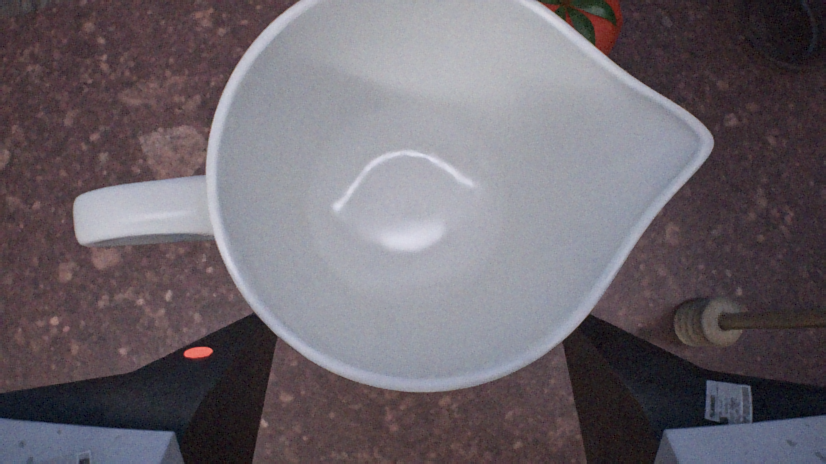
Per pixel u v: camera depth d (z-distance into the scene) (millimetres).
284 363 238
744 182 262
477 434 238
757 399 85
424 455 235
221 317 239
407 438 236
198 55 256
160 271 240
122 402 86
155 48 256
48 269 237
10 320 233
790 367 250
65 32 255
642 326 249
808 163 266
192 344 113
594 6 223
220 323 239
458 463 236
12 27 254
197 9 260
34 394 87
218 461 95
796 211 262
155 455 74
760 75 272
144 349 235
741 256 257
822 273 258
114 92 251
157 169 247
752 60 273
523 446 238
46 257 238
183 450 80
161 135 249
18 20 254
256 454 231
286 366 238
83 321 235
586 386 116
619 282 251
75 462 71
